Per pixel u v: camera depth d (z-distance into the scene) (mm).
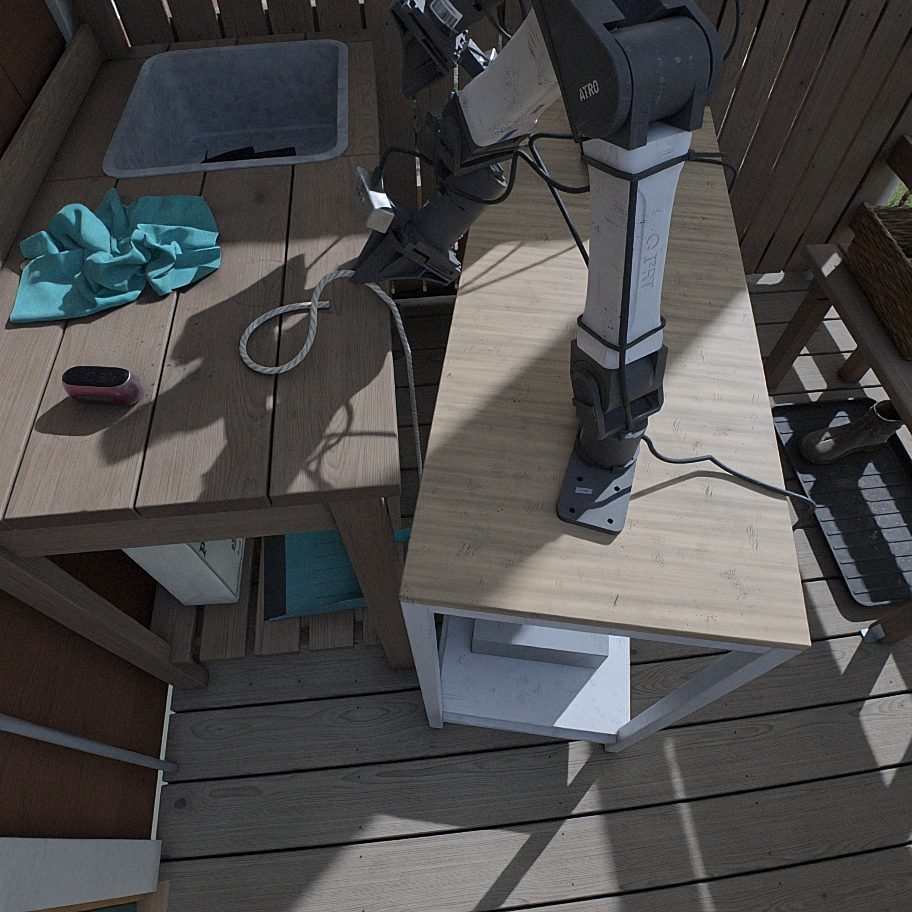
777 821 1196
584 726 1163
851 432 1618
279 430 677
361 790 1234
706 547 619
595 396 574
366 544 790
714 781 1239
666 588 596
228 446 665
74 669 1005
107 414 689
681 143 427
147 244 789
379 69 1373
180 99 1237
